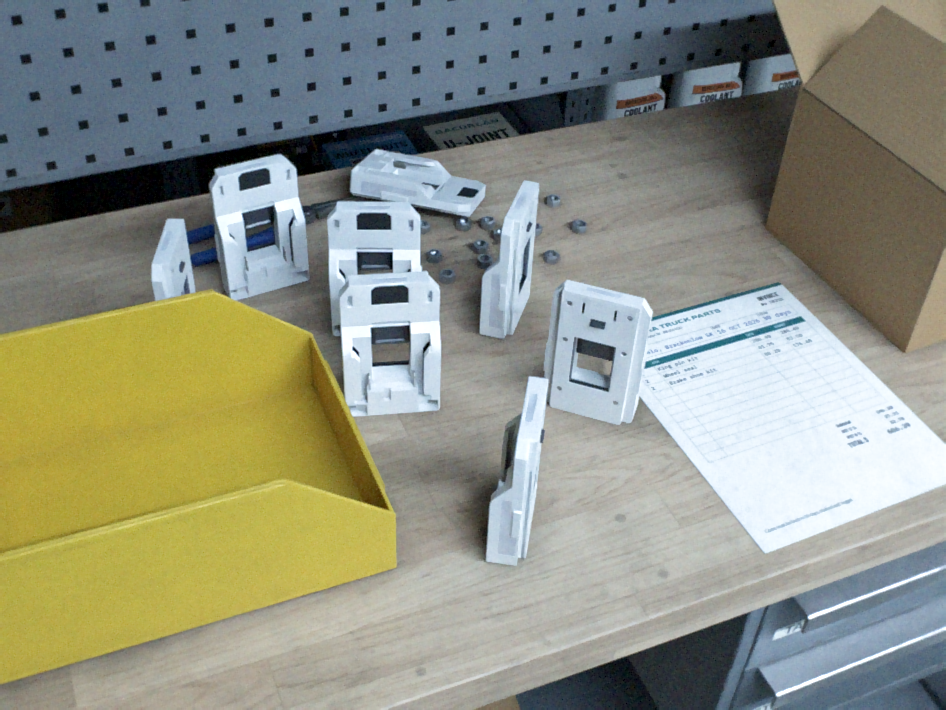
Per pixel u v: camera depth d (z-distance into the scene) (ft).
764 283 3.641
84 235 3.707
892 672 3.954
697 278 3.648
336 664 2.522
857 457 3.062
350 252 3.213
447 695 2.510
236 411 3.078
